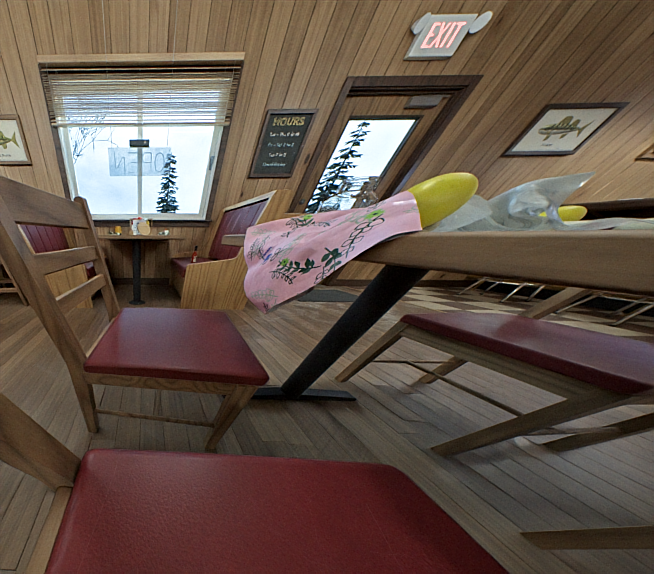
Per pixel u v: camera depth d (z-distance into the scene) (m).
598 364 0.429
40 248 1.811
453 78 1.570
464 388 0.711
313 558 0.167
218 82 1.596
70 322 1.614
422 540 0.179
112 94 1.637
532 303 2.101
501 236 0.136
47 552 0.197
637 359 0.439
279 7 1.392
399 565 0.165
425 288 2.694
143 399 0.858
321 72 1.574
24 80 1.635
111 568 0.164
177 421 0.580
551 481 0.574
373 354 0.826
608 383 0.405
